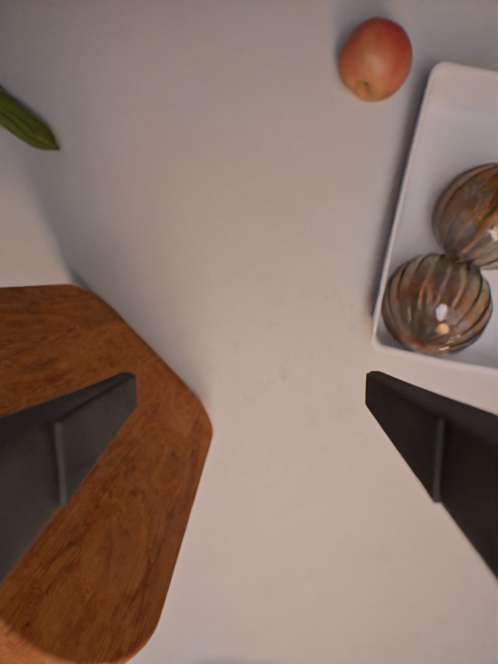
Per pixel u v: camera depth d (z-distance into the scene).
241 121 0.516
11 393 0.270
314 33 0.501
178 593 0.607
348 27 0.500
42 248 0.538
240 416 0.569
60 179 0.526
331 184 0.527
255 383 0.563
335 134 0.518
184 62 0.506
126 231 0.535
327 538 0.595
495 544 0.058
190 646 0.620
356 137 0.518
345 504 0.587
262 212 0.531
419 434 0.082
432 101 0.492
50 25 0.500
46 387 0.305
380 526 0.592
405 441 0.090
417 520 0.591
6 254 0.539
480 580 0.604
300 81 0.509
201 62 0.506
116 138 0.519
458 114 0.502
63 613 0.189
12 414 0.075
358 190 0.527
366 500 0.586
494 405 0.567
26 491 0.064
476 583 0.605
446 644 0.620
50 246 0.538
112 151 0.521
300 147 0.520
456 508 0.069
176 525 0.310
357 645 0.620
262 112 0.514
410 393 0.092
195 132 0.518
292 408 0.568
